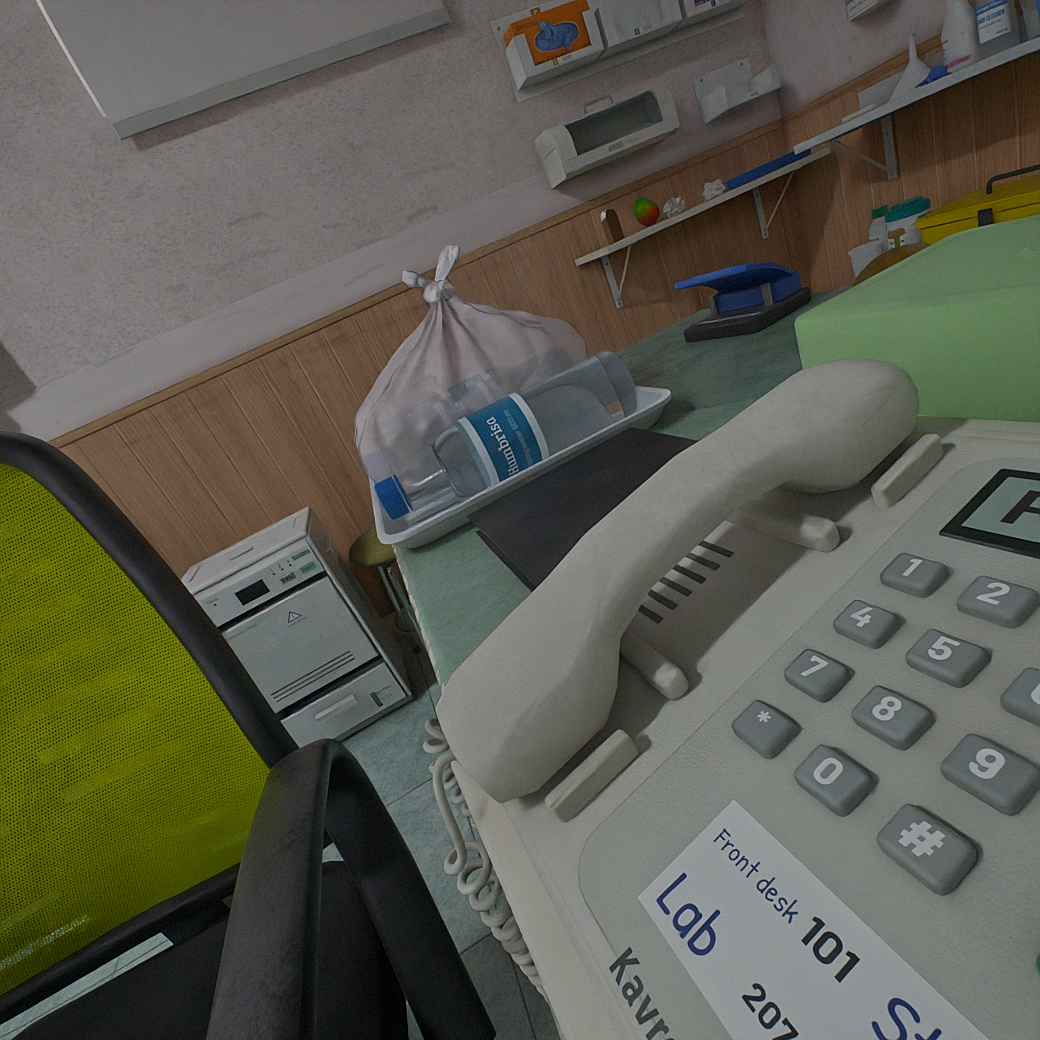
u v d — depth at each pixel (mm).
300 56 1327
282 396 1539
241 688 474
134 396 1428
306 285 1489
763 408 176
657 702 156
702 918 107
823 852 105
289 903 298
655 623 181
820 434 159
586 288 1742
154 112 1263
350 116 1415
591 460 401
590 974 112
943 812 99
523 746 140
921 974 85
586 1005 109
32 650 491
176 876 543
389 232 1521
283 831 346
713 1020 95
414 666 1677
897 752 111
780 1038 88
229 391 1493
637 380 618
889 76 1463
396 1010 453
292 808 365
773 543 179
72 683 500
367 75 1402
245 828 527
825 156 1731
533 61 1455
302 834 339
